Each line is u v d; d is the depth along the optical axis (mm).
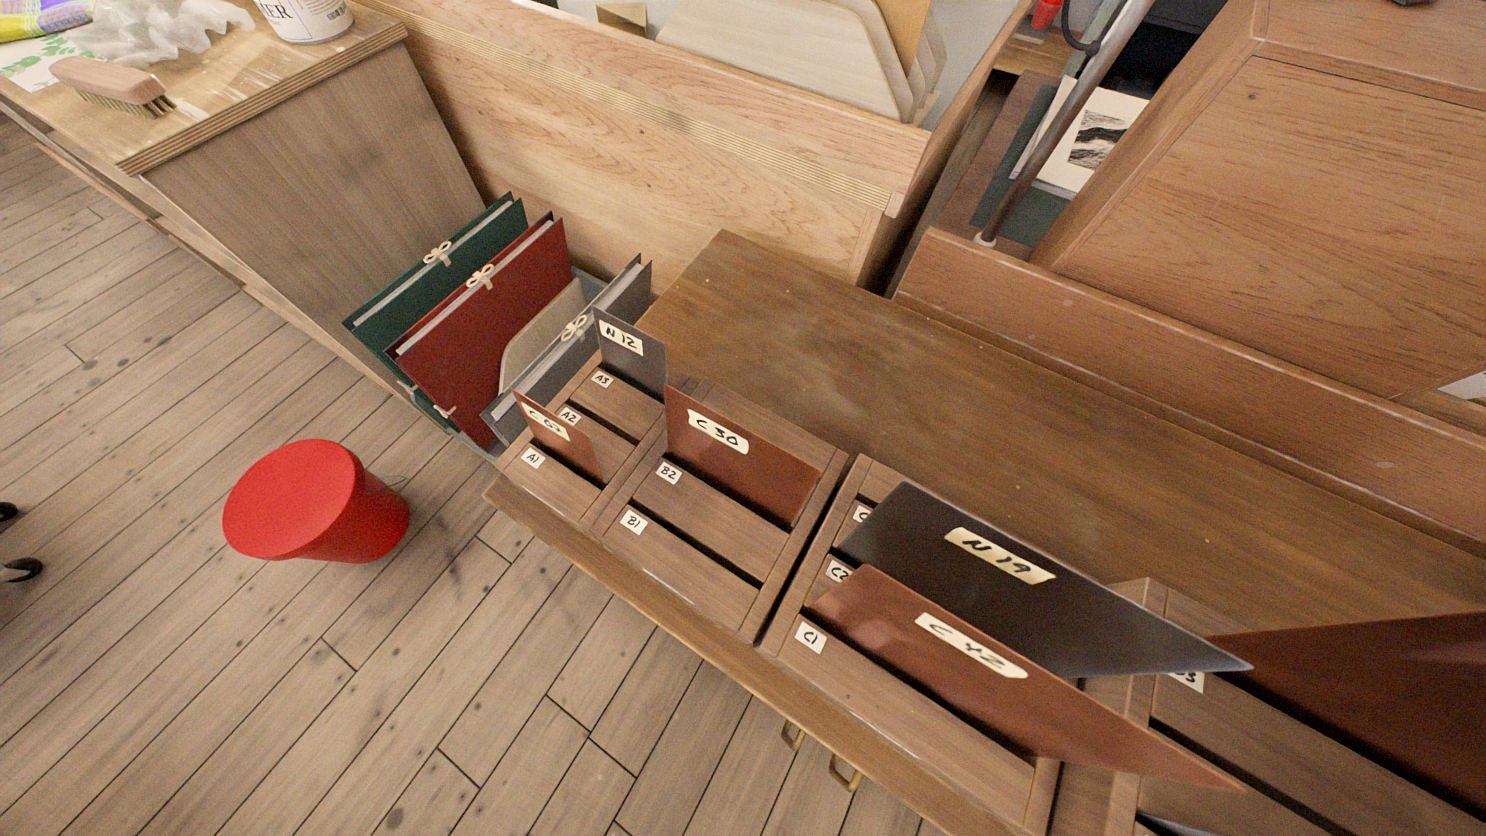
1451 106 343
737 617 420
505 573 1230
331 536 1020
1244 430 588
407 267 1056
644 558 445
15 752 1043
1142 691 342
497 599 1199
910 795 414
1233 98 398
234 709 1083
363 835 976
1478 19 383
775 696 451
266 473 1060
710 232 855
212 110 685
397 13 862
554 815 992
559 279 1081
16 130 2185
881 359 642
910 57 571
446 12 793
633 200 905
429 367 863
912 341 657
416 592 1207
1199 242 485
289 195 811
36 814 991
